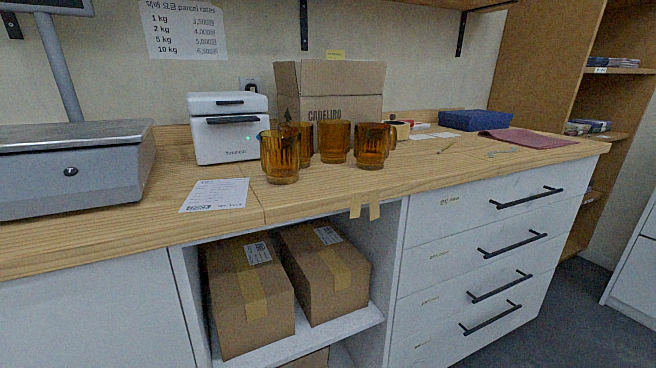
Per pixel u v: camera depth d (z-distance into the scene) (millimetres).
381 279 755
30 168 430
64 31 695
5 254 345
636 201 1534
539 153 802
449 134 1037
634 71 1276
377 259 758
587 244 1742
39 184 418
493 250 869
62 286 389
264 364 640
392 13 1049
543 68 1188
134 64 776
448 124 1170
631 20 1422
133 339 461
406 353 859
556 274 1642
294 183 572
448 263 786
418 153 793
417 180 595
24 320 383
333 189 544
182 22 785
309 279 685
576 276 1626
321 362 839
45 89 717
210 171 638
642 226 1243
